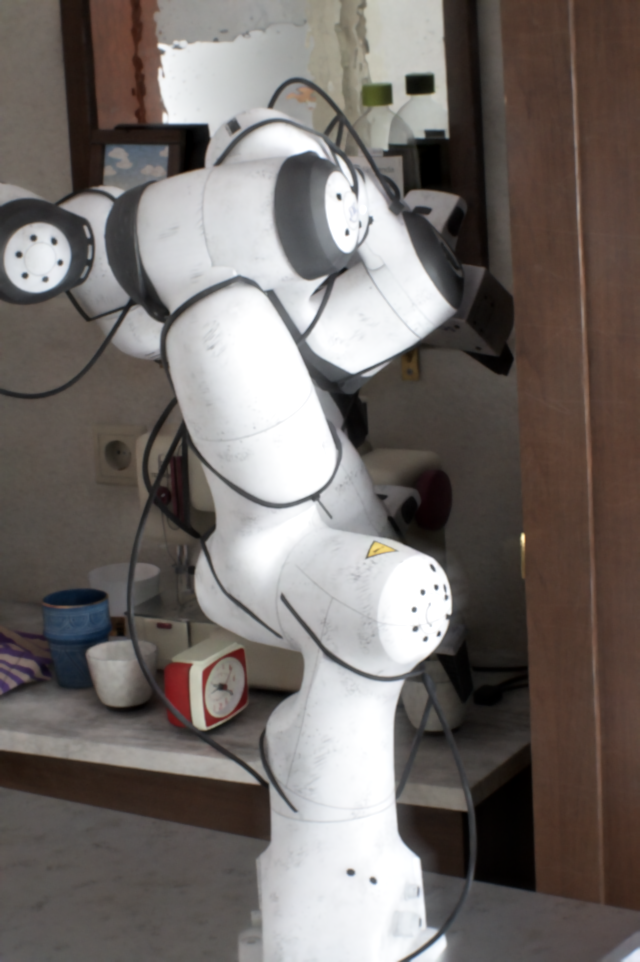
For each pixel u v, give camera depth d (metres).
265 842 2.767
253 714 3.167
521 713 3.116
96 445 3.576
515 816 3.029
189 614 3.318
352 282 2.668
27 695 3.281
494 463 3.320
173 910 2.605
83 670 3.286
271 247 2.273
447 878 2.646
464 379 3.313
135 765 3.082
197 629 3.298
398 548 2.355
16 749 3.157
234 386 2.263
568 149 2.527
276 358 2.273
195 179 2.309
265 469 2.299
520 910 2.557
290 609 2.373
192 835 2.797
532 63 2.523
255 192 2.274
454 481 3.352
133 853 2.756
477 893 2.604
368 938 2.371
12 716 3.207
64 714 3.204
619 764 2.661
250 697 3.229
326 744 2.398
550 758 2.686
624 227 2.528
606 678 2.646
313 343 2.633
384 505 2.897
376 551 2.348
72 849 2.775
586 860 2.694
